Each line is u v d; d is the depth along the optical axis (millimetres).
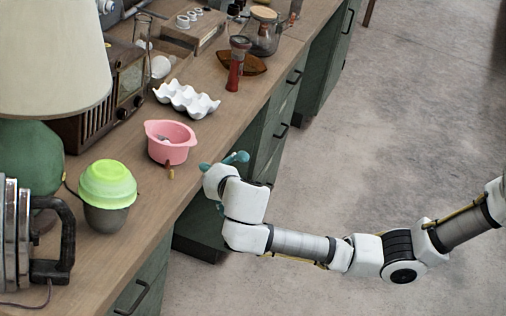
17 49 1144
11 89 1168
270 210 3348
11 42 1136
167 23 2258
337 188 3629
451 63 5254
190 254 2967
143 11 2362
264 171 2889
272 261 3076
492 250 3553
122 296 1610
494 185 1382
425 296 3153
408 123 4362
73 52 1199
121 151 1791
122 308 1644
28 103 1187
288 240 1456
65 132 1687
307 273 3073
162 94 2022
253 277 2969
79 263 1462
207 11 2398
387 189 3738
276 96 2553
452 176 4008
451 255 3435
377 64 4912
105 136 1823
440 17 5950
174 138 1848
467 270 3375
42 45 1157
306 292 2980
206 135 1944
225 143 1937
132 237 1561
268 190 1408
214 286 2872
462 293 3234
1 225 1267
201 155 1865
